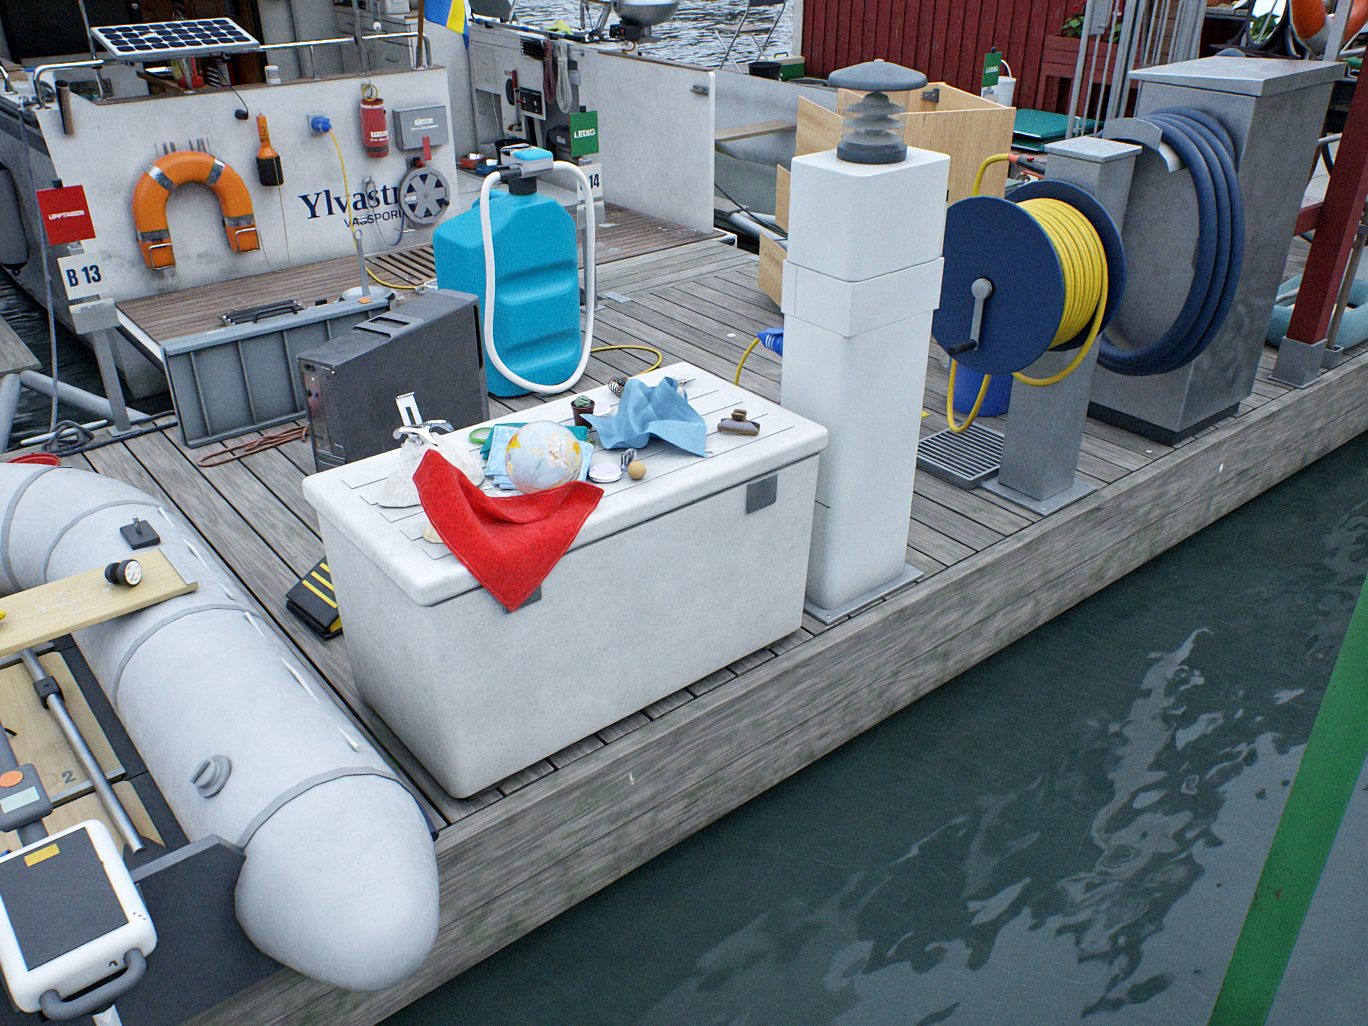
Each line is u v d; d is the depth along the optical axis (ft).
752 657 8.810
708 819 8.839
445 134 18.040
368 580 7.161
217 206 16.489
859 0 30.955
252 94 16.197
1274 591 12.244
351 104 17.137
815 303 8.250
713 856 8.986
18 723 8.063
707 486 7.552
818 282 8.158
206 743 6.436
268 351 12.199
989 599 10.292
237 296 16.309
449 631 6.659
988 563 10.025
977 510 10.809
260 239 17.063
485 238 11.967
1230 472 12.665
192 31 15.538
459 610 6.641
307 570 9.927
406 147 17.716
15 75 17.168
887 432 8.829
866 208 7.694
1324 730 4.972
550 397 13.163
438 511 6.555
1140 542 11.908
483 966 8.092
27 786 5.361
